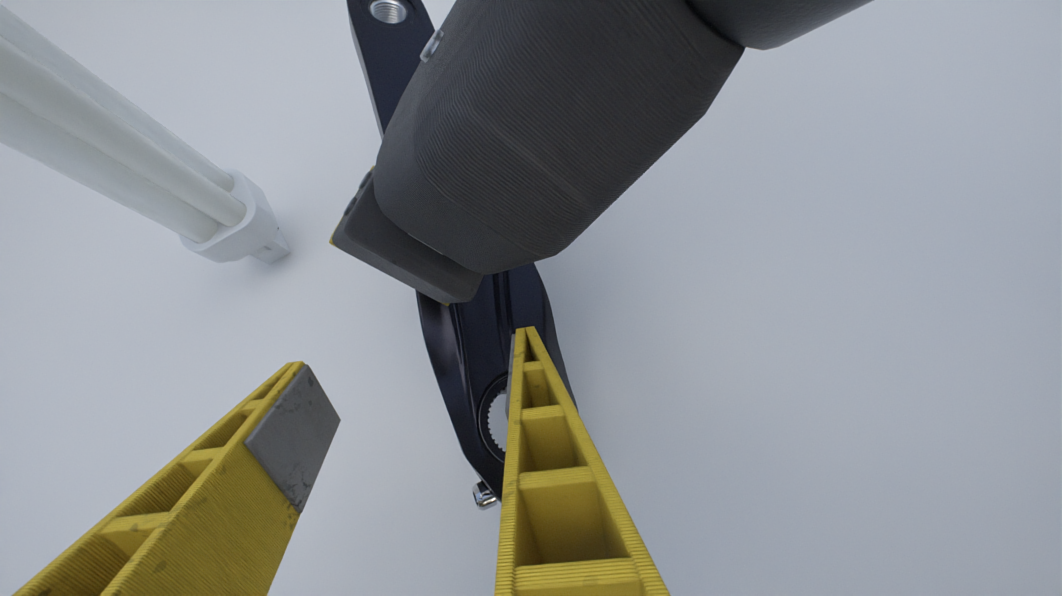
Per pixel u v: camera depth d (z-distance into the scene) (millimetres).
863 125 216
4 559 189
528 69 56
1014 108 212
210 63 272
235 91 263
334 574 175
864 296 190
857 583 158
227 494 73
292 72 263
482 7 57
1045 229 192
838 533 164
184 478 75
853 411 176
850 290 192
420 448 187
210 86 266
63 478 198
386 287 213
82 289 229
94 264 233
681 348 190
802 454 173
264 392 90
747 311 193
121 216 241
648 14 55
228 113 258
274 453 83
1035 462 165
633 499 174
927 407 174
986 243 193
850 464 170
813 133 218
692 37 58
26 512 194
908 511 164
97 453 200
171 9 292
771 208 207
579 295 202
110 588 55
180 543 63
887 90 221
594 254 208
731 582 162
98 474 197
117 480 195
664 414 183
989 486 164
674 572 165
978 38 226
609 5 54
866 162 210
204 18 286
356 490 184
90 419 205
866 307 189
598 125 62
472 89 58
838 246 198
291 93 258
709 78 62
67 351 218
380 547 177
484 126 60
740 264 200
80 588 62
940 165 206
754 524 167
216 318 216
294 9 281
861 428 174
